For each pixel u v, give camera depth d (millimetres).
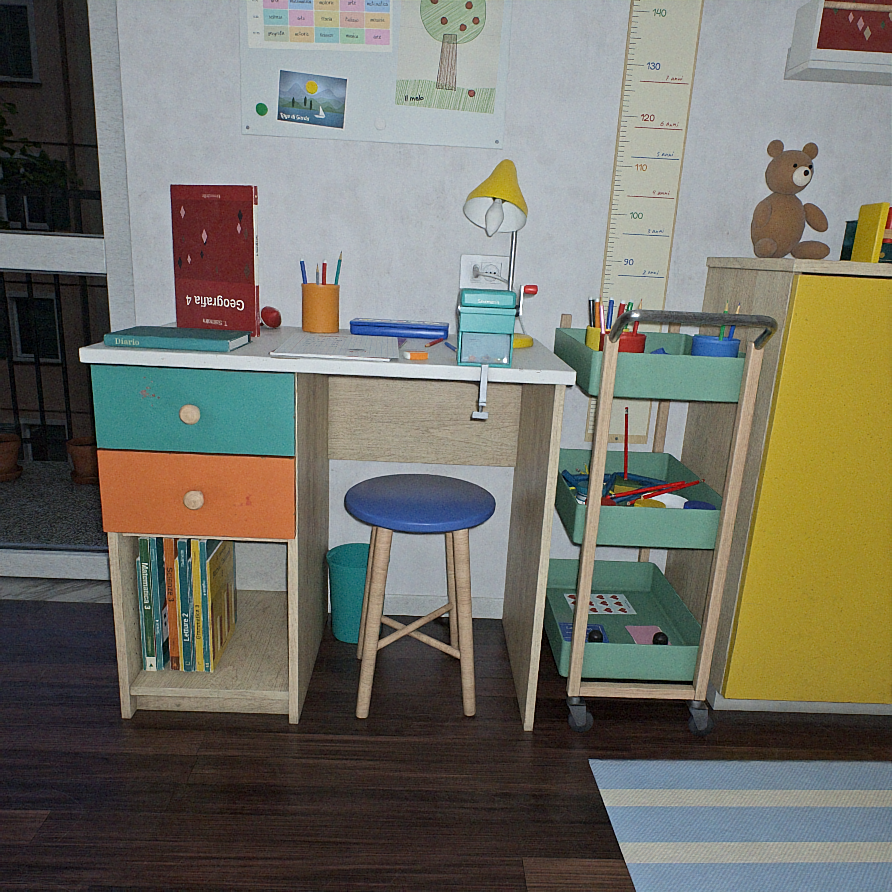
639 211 1612
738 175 1602
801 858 1156
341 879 1077
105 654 1622
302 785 1260
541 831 1187
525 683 1438
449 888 1072
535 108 1558
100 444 1243
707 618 1371
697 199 1614
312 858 1111
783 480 1342
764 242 1466
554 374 1215
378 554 1385
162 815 1179
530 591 1425
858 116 1575
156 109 1543
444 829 1180
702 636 1390
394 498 1429
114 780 1249
